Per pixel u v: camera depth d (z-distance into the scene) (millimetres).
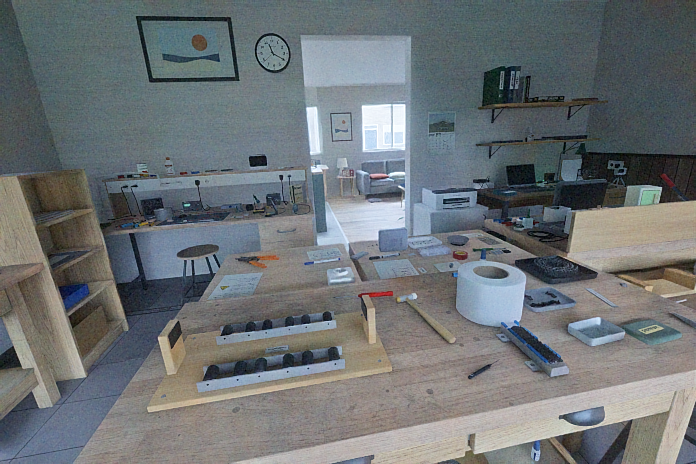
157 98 2578
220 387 552
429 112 2995
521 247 1524
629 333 662
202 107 2653
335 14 2640
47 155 2454
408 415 496
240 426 491
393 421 486
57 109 2478
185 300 2680
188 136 2694
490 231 3312
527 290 843
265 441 464
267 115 2759
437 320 749
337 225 4853
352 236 4254
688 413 684
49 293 1657
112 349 2060
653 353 605
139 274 2870
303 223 2405
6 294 1431
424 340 677
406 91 3022
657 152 2702
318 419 496
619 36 2923
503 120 3156
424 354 633
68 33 2363
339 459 464
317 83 6663
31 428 1490
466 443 611
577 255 1129
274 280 1130
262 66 2609
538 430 609
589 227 1105
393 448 478
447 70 2926
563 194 2426
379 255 1325
